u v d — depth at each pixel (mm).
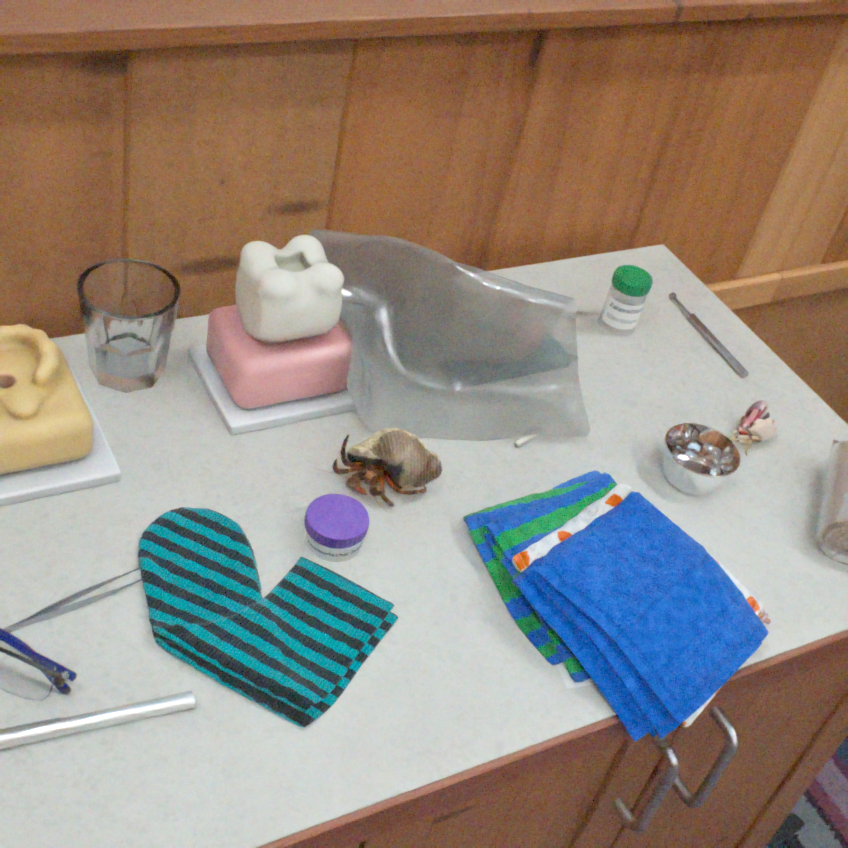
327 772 803
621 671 876
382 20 1010
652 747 1026
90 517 928
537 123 1204
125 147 1011
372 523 978
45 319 1088
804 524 1072
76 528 918
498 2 1076
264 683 828
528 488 1042
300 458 1018
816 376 1810
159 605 871
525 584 904
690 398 1178
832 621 990
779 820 1379
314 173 1117
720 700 946
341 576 924
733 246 1493
